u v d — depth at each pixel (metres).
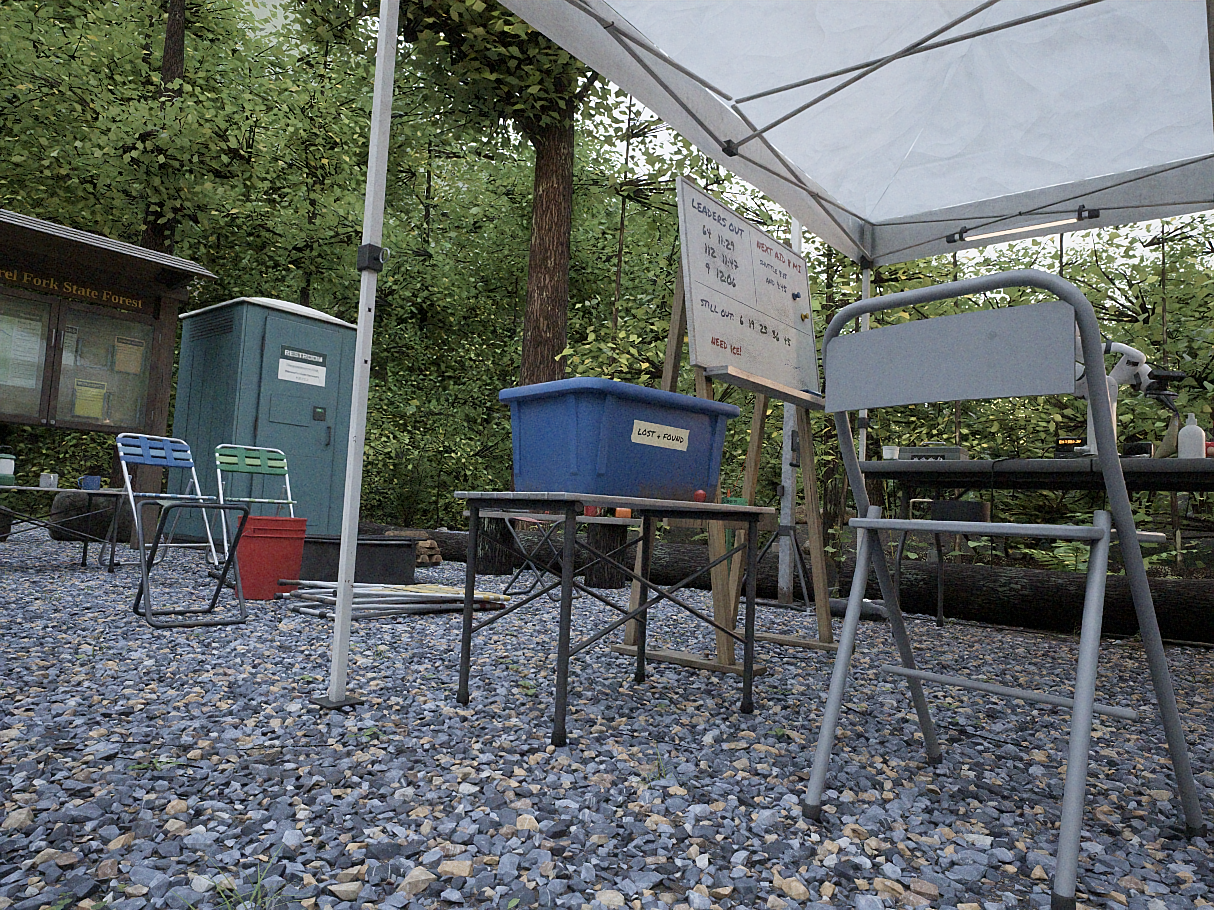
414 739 1.487
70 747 1.341
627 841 1.083
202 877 0.859
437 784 1.271
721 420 1.861
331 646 2.431
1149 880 1.033
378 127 1.814
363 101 10.345
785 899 0.926
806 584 4.729
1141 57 3.055
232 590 3.809
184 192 12.985
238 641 2.407
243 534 3.486
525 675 2.166
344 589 1.734
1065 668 2.725
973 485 3.445
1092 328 0.986
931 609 4.325
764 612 4.049
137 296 6.292
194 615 2.921
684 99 2.910
